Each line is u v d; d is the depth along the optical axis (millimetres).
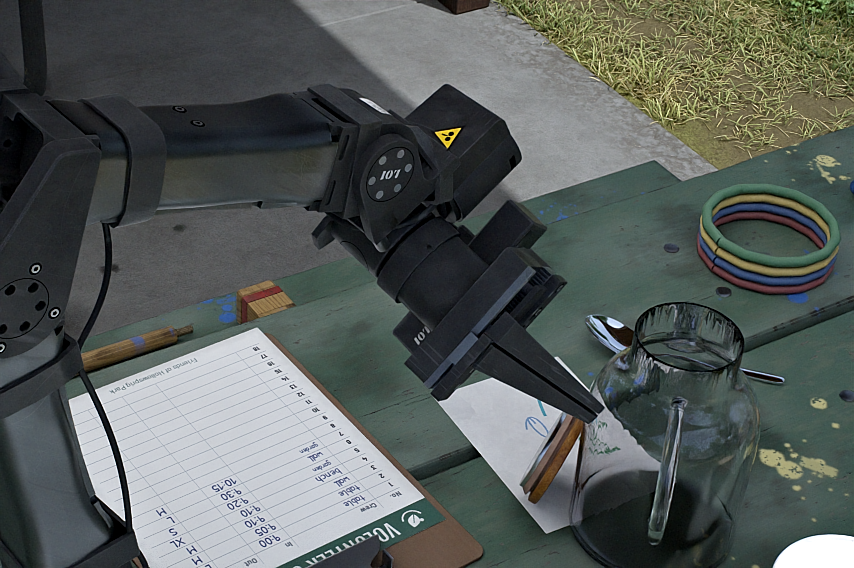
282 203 985
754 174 1734
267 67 3351
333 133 981
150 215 919
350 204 1016
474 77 3370
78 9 3494
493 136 1078
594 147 3187
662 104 3326
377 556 1270
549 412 1417
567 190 2250
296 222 2932
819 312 1556
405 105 3267
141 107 930
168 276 2787
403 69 3378
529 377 1062
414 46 3456
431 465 1363
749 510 1339
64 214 855
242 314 1958
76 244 870
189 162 916
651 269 1591
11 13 3463
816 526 1329
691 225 1653
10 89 884
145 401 1392
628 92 3367
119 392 1399
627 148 3191
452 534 1293
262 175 958
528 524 1311
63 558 1008
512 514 1319
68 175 843
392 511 1308
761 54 3526
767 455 1392
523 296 1078
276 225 2921
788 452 1396
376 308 1517
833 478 1374
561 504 1330
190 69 3327
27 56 3014
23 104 878
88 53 3352
